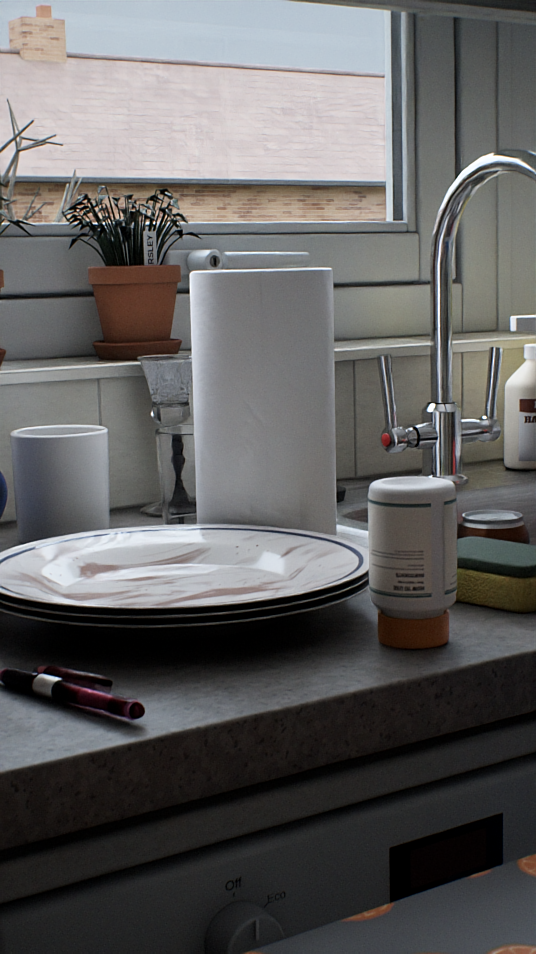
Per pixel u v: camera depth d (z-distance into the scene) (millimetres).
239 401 1073
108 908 731
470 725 818
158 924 749
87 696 742
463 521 1302
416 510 831
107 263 1400
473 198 1739
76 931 722
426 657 831
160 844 751
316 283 1076
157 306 1389
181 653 853
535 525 1467
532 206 1794
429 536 834
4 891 703
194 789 717
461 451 1456
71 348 1462
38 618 847
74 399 1338
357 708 770
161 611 848
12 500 1314
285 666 820
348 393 1515
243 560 1023
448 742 863
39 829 671
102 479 1190
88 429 1231
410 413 1566
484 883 722
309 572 960
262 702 753
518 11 1615
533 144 1783
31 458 1168
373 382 1532
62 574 981
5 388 1298
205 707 747
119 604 911
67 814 678
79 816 682
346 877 817
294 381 1072
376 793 831
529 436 1528
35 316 1436
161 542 1049
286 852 791
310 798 804
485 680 821
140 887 741
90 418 1349
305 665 821
